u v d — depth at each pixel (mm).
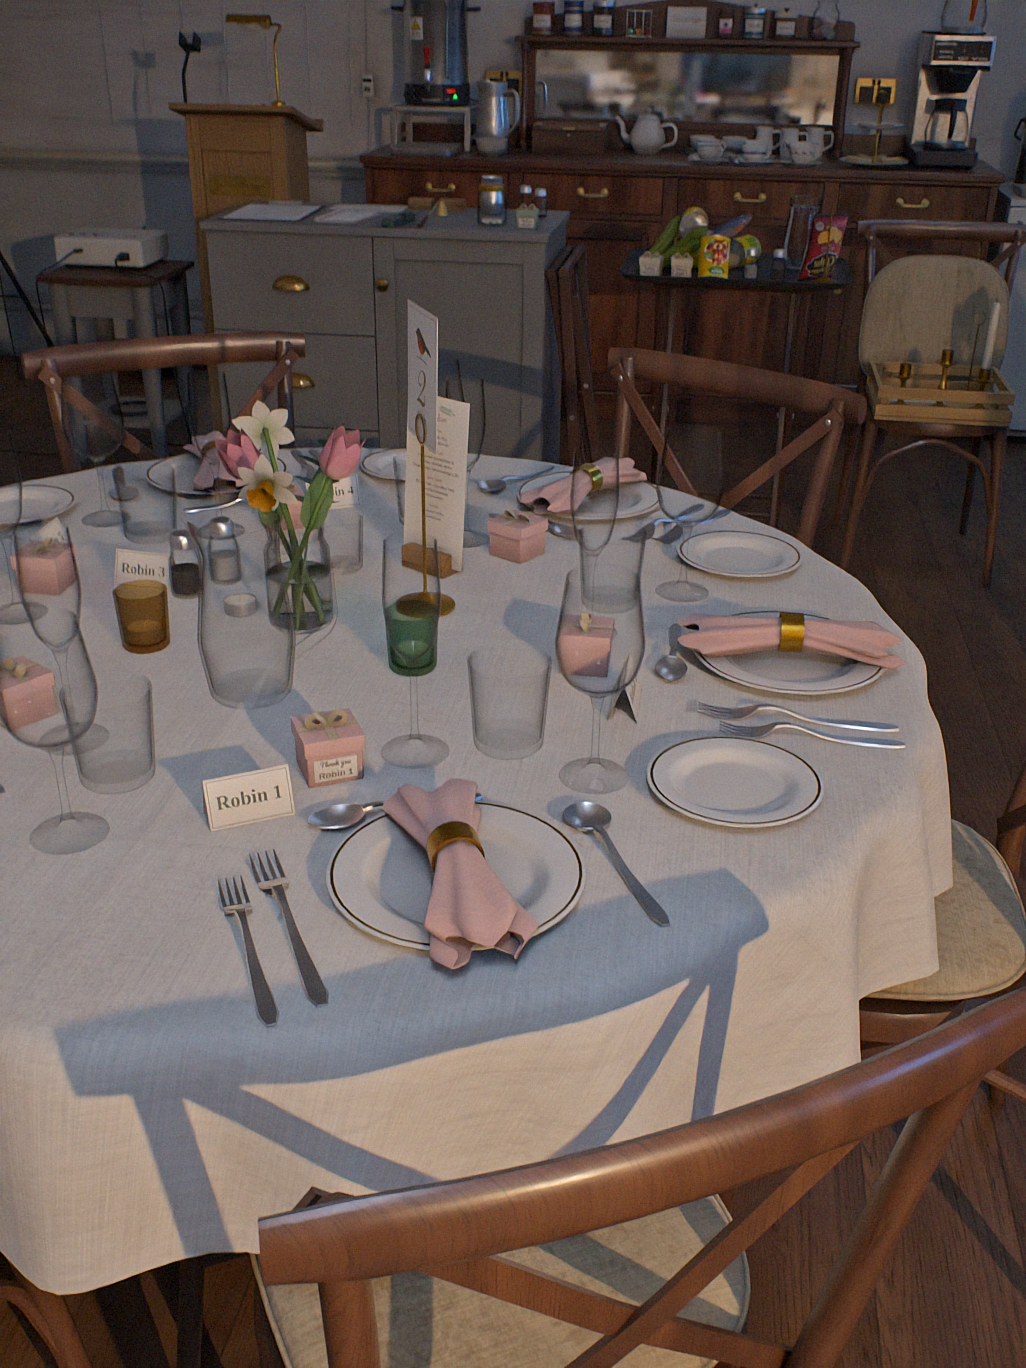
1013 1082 1458
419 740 1298
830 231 3393
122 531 1799
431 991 968
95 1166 930
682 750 1258
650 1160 669
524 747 1289
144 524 1824
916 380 3687
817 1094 705
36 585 1599
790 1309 1612
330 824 1160
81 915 1042
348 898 1041
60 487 1957
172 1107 935
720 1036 1087
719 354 4895
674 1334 894
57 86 5355
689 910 1059
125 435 2252
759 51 4843
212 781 1146
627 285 4835
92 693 1378
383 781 1229
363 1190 955
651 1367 1005
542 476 1982
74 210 5571
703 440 4857
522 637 1513
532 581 1661
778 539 1760
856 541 3952
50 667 1430
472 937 963
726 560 1720
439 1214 640
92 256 4307
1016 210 4501
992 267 3623
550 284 3515
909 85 4880
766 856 1128
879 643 1423
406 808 1125
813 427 2032
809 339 4811
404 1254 643
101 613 1557
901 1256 1683
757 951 1071
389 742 1294
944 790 1358
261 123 4139
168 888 1076
